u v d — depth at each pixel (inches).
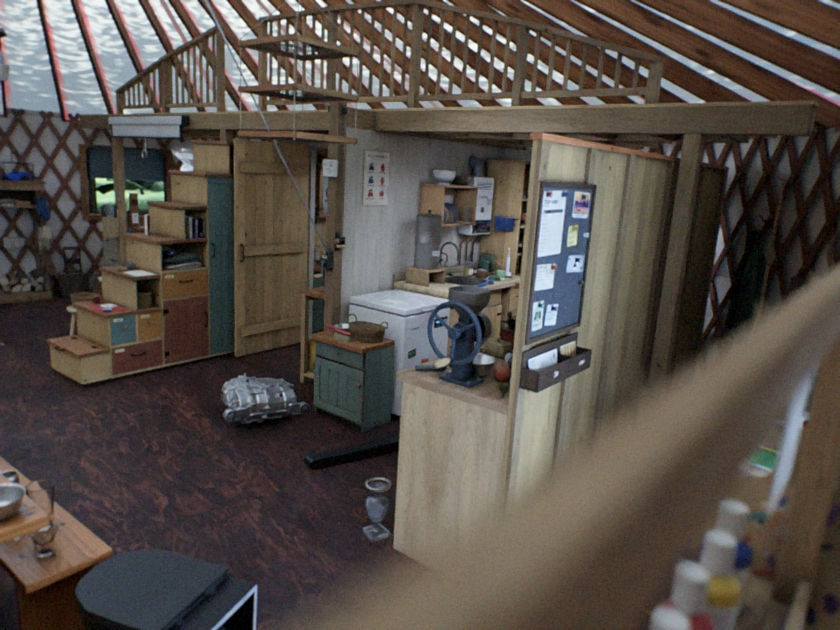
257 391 172.93
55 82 278.18
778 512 35.09
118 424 170.29
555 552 4.49
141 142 327.38
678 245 139.53
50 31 250.26
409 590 3.99
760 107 126.16
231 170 225.97
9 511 71.79
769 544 35.57
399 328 179.25
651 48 155.19
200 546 118.75
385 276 205.81
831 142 141.00
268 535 123.57
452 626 3.70
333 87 203.06
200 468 148.74
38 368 210.15
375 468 153.97
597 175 109.91
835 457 30.97
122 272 207.33
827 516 32.73
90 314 204.47
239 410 167.11
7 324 260.32
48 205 319.99
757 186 167.16
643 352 147.10
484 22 178.74
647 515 5.95
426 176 213.12
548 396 110.51
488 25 179.35
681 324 169.45
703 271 177.42
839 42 95.38
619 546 5.41
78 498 132.71
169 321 213.94
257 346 240.39
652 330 150.42
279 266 241.75
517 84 161.32
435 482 112.72
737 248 177.55
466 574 4.19
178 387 200.45
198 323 223.16
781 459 24.05
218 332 230.40
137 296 206.40
